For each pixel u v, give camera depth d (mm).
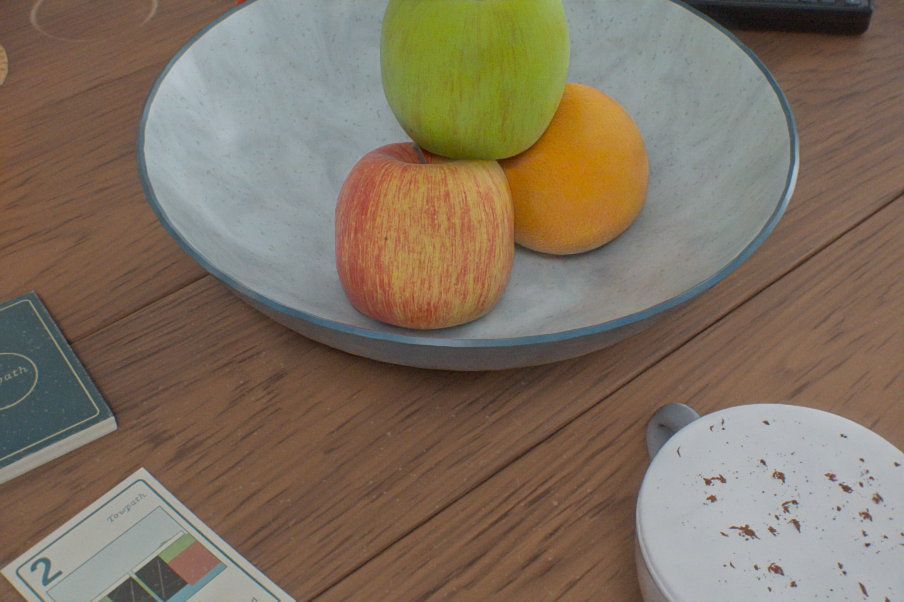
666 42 549
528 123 449
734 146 506
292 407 478
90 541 429
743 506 360
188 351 500
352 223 456
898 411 478
